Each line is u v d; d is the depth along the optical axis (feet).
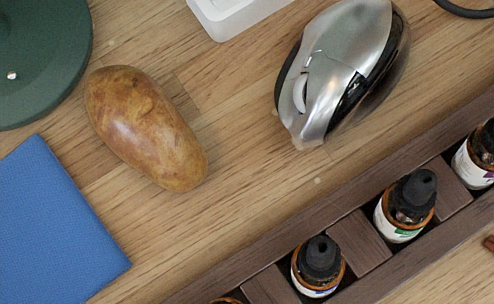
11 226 1.515
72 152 1.586
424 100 1.570
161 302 1.343
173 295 1.346
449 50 1.608
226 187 1.534
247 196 1.524
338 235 1.363
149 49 1.661
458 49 1.607
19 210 1.527
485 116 1.424
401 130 1.550
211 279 1.351
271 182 1.530
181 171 1.430
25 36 1.602
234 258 1.362
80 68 1.608
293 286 1.413
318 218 1.377
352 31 1.385
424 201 1.173
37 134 1.583
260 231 1.496
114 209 1.534
